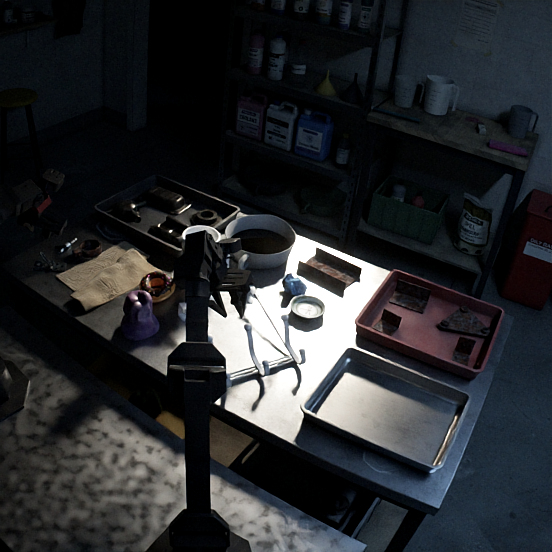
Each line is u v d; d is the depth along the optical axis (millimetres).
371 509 1392
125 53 4227
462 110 3114
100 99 4497
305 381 1260
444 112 2991
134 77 4271
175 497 1006
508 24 2818
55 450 1053
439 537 1680
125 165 3947
